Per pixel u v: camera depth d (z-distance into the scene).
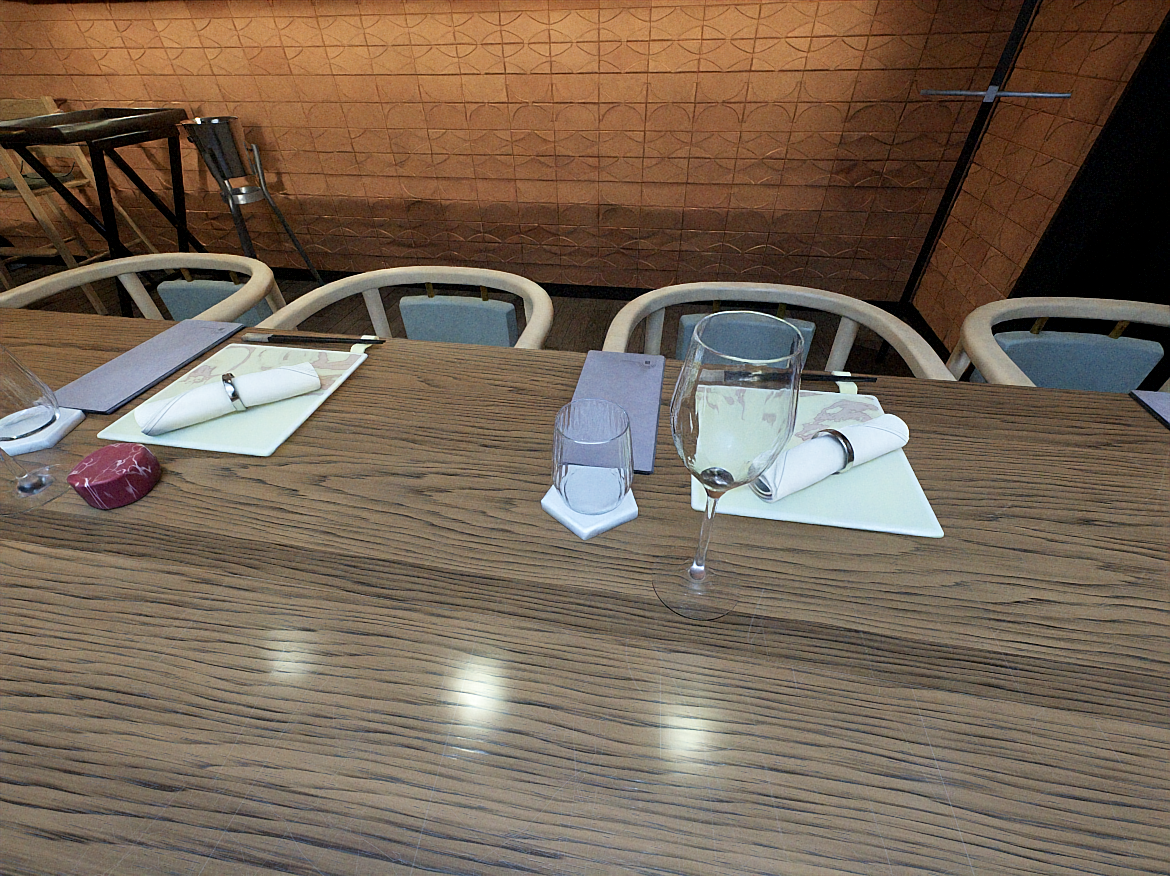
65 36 2.327
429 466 0.525
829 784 0.262
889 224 2.196
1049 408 0.583
